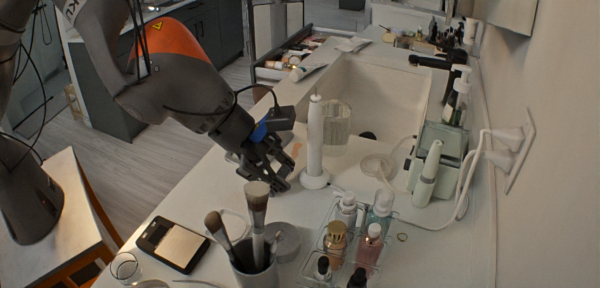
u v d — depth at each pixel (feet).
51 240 1.813
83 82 6.650
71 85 7.433
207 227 1.065
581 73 0.746
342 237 1.380
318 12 16.122
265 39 7.203
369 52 3.785
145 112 1.413
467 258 1.573
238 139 1.717
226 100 1.643
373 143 2.375
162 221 1.685
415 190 1.836
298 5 6.875
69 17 1.151
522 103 1.402
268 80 5.049
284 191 1.928
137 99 1.351
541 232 0.867
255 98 6.229
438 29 5.855
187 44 1.490
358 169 2.152
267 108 2.732
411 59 2.698
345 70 3.949
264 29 7.045
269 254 1.209
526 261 0.913
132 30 6.141
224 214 1.809
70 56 6.302
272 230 1.653
